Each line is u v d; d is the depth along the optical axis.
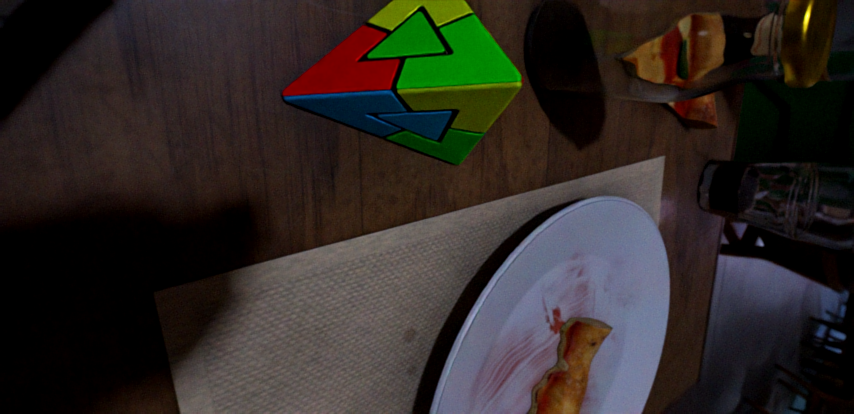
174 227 0.161
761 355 3.935
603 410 0.397
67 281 0.144
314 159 0.191
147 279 0.158
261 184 0.178
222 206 0.170
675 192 0.435
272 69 0.173
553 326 0.321
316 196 0.194
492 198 0.267
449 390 0.242
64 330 0.146
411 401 0.253
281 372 0.198
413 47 0.176
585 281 0.339
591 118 0.320
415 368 0.251
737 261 2.993
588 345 0.331
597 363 0.376
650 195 0.401
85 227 0.145
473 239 0.262
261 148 0.176
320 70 0.178
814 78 0.188
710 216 0.508
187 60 0.155
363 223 0.212
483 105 0.171
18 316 0.138
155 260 0.159
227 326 0.179
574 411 0.318
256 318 0.186
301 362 0.204
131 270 0.155
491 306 0.255
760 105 0.997
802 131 0.944
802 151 0.966
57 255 0.141
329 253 0.203
